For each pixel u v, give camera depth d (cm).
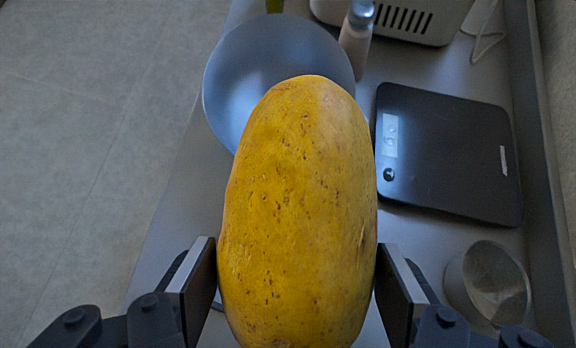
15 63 159.0
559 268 36.4
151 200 133.7
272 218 10.5
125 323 8.8
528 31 50.1
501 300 38.4
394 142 45.3
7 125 145.7
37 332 114.1
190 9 176.1
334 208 10.4
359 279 10.9
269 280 10.3
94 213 131.0
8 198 132.7
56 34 167.0
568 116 42.1
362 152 11.2
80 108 150.1
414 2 47.8
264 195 10.7
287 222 10.3
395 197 42.2
